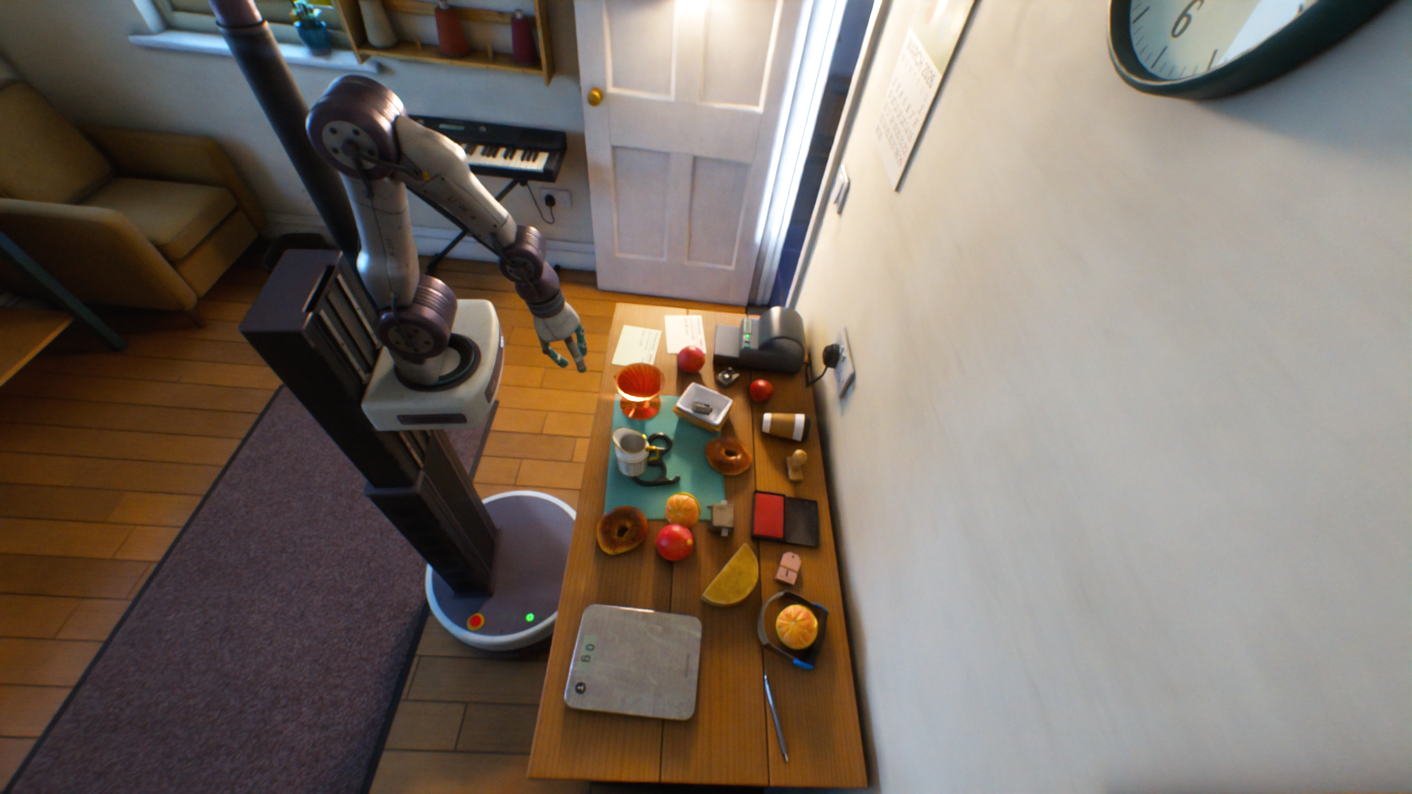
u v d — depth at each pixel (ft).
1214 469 1.205
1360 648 0.933
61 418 6.747
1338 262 1.007
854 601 3.317
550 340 2.796
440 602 5.105
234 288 8.446
